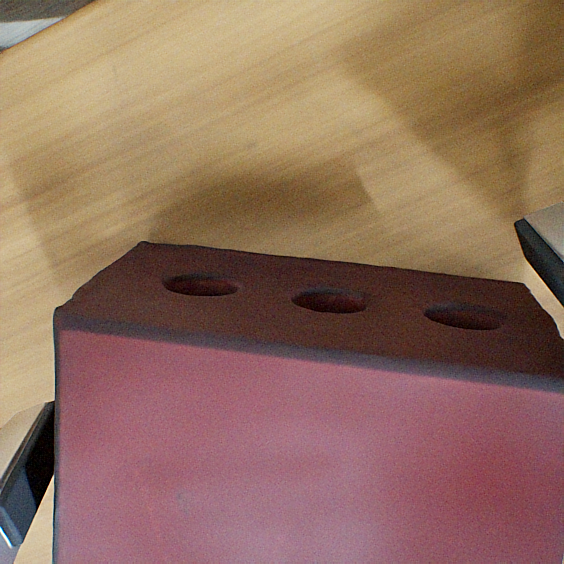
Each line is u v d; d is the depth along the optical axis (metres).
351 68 0.158
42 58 0.165
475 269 0.164
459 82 0.157
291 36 0.158
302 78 0.160
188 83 0.162
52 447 0.144
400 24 0.155
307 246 0.167
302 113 0.161
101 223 0.171
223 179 0.166
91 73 0.164
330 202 0.165
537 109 0.156
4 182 0.171
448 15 0.154
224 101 0.162
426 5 0.154
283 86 0.160
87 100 0.165
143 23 0.161
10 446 0.139
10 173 0.171
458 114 0.158
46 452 0.141
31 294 0.176
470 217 0.162
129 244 0.171
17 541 0.125
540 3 0.152
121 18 0.161
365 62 0.158
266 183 0.165
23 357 0.180
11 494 0.126
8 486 0.128
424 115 0.159
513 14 0.153
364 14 0.156
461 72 0.156
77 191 0.170
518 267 0.163
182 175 0.167
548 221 0.133
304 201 0.165
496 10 0.153
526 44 0.154
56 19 0.384
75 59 0.164
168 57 0.162
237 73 0.161
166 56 0.162
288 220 0.166
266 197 0.166
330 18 0.157
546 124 0.157
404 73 0.157
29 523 0.128
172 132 0.165
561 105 0.155
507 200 0.161
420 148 0.160
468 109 0.158
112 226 0.171
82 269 0.174
